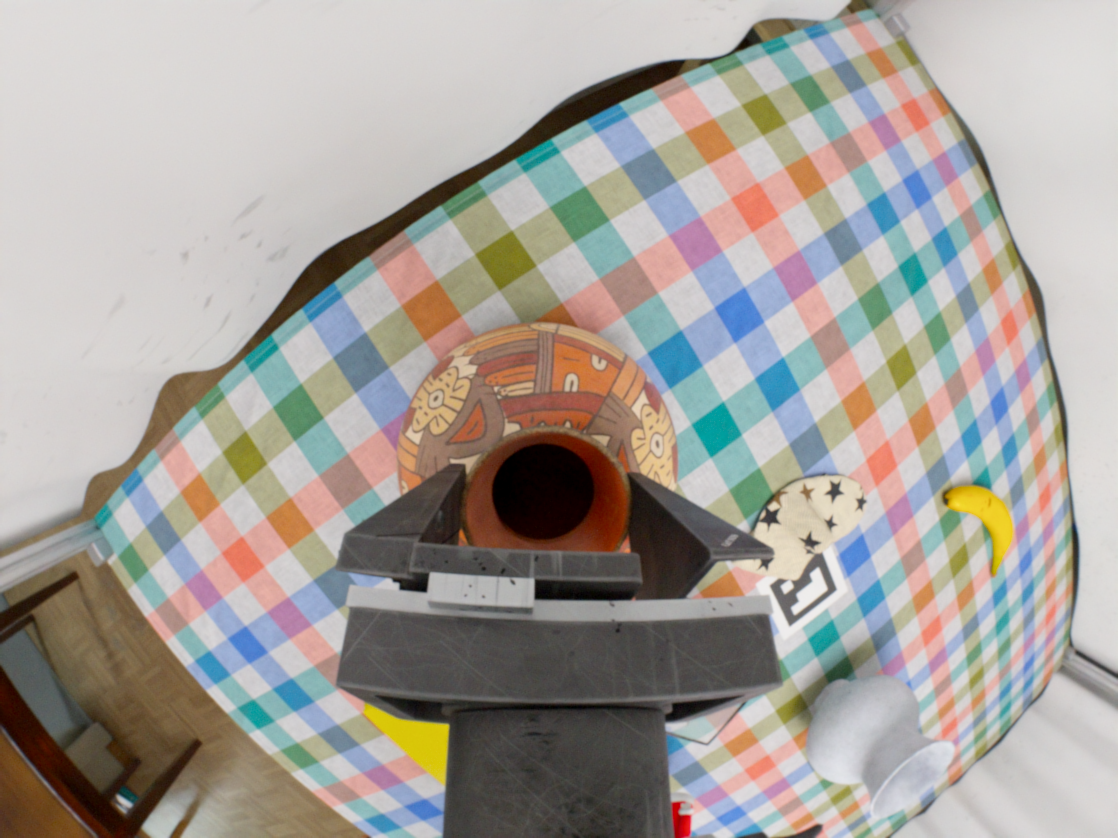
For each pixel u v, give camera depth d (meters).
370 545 0.102
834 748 0.295
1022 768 0.381
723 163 0.306
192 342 0.232
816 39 0.296
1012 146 0.281
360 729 0.341
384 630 0.088
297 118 0.152
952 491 0.350
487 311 0.308
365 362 0.305
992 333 0.344
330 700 0.336
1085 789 0.261
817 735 0.315
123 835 0.631
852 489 0.340
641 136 0.299
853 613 0.365
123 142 0.100
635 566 0.100
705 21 0.244
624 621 0.095
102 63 0.069
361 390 0.307
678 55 0.287
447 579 0.094
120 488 0.298
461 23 0.146
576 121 0.998
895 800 0.257
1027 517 0.380
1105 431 0.314
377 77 0.157
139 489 0.300
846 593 0.361
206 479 0.305
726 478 0.336
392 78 0.162
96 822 0.584
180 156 0.128
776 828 0.406
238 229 0.199
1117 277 0.237
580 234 0.306
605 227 0.306
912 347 0.337
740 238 0.314
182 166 0.133
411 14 0.129
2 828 0.330
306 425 0.307
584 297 0.311
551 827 0.068
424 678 0.083
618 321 0.315
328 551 0.319
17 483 0.174
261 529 0.313
